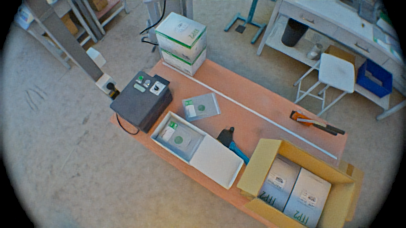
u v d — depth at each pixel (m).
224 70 1.205
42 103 1.984
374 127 1.858
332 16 1.377
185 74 1.190
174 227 1.500
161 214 1.543
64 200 1.562
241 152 0.944
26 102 1.989
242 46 2.311
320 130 1.034
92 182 1.642
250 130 1.036
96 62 0.806
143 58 2.234
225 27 2.448
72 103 1.983
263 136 1.022
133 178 1.666
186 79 1.176
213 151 0.873
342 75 1.430
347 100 1.999
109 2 2.345
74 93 2.036
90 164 1.711
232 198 0.892
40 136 1.818
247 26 2.459
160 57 2.239
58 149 1.765
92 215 1.521
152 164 1.721
